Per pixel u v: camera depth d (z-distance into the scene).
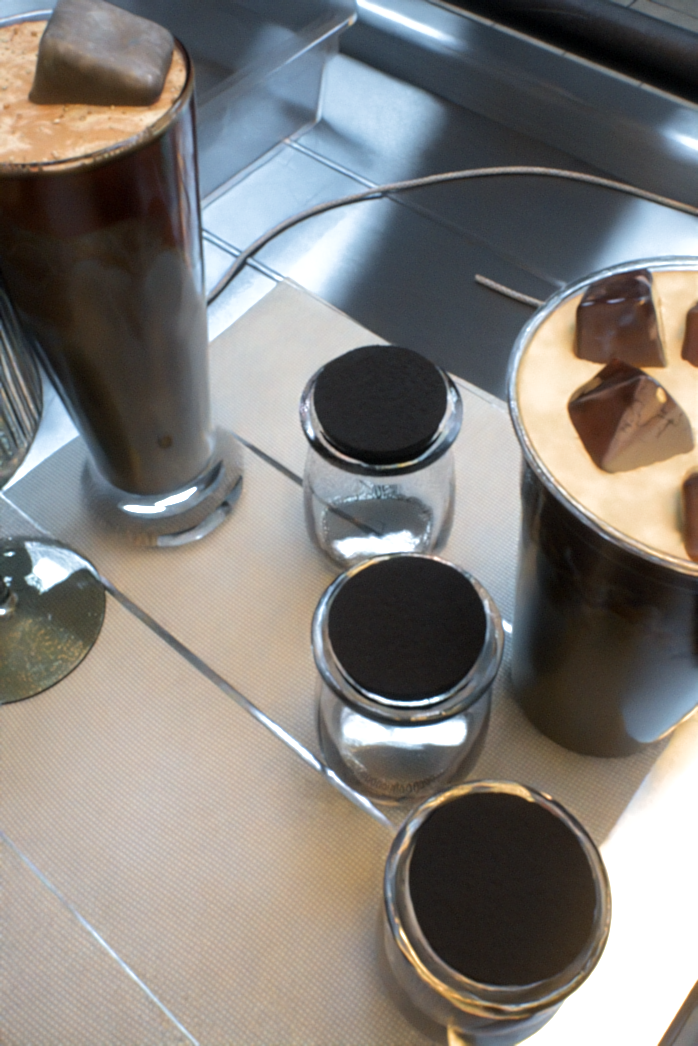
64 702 0.336
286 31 0.593
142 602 0.359
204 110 0.545
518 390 0.220
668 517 0.200
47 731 0.330
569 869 0.225
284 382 0.422
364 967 0.285
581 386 0.219
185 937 0.291
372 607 0.267
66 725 0.332
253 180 0.507
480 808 0.233
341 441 0.302
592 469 0.207
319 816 0.312
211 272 0.466
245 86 0.559
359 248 0.474
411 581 0.271
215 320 0.447
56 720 0.333
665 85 0.614
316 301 0.451
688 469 0.206
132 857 0.305
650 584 0.207
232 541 0.374
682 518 0.195
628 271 0.232
